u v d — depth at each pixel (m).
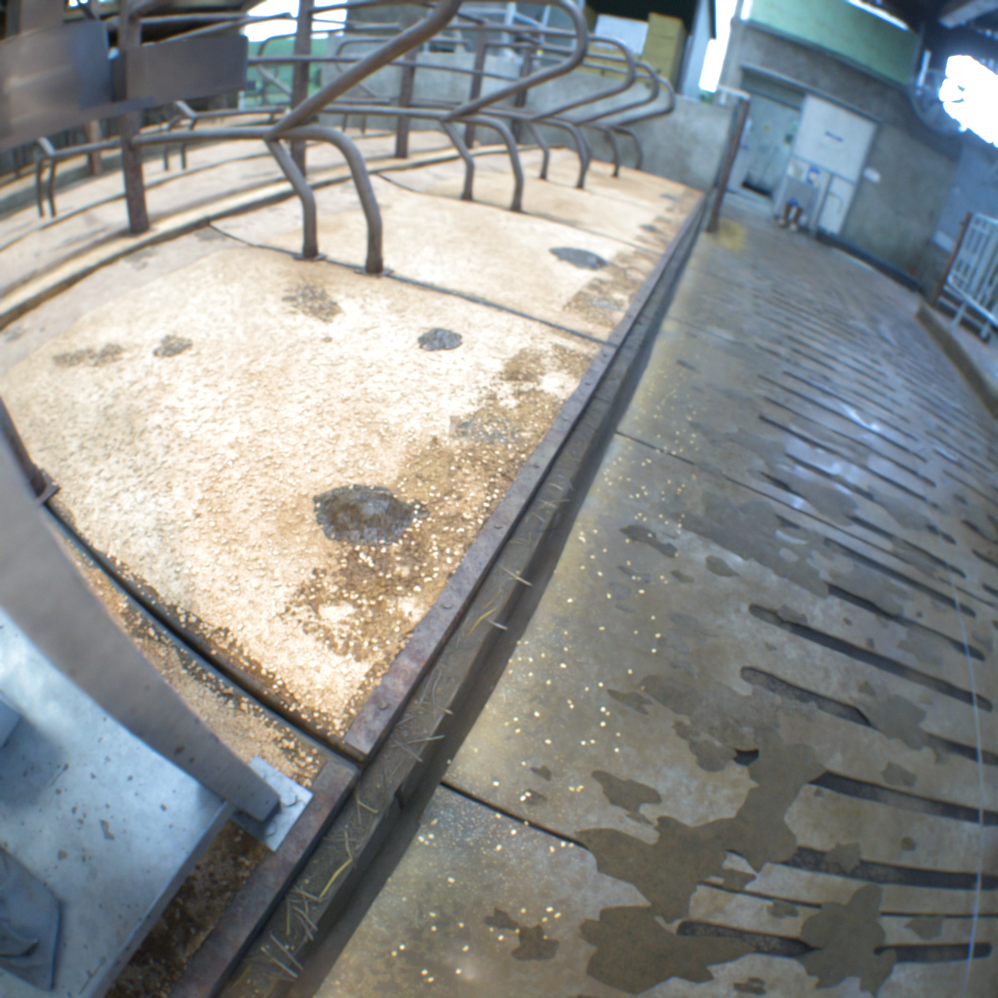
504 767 0.726
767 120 8.262
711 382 1.743
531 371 1.158
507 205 2.398
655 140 4.516
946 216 4.913
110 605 0.576
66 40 0.147
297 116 1.208
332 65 4.516
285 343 1.126
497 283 1.529
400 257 1.615
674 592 1.029
